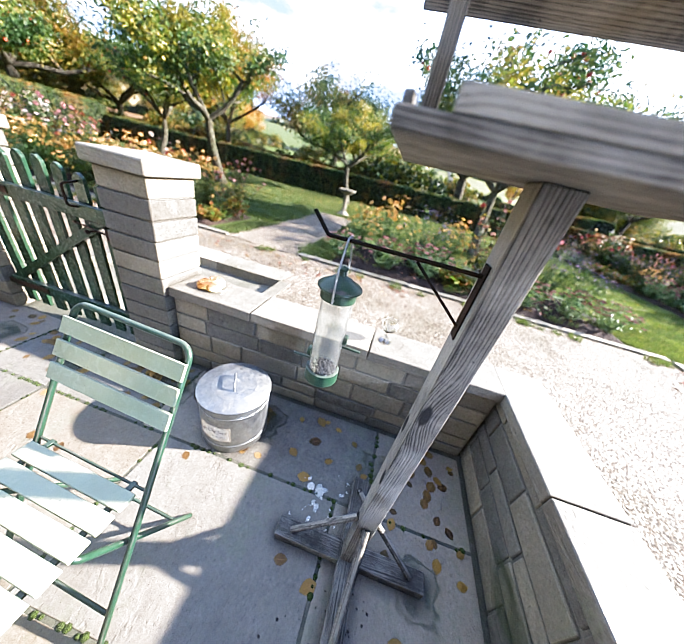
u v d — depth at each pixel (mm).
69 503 639
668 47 395
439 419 542
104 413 1315
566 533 735
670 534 1288
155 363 682
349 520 865
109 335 706
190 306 1492
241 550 978
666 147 196
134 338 1814
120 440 1221
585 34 409
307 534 1023
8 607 492
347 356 1383
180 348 1691
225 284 1589
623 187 242
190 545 960
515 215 372
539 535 846
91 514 630
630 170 207
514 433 1080
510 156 226
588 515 792
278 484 1201
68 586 745
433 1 426
